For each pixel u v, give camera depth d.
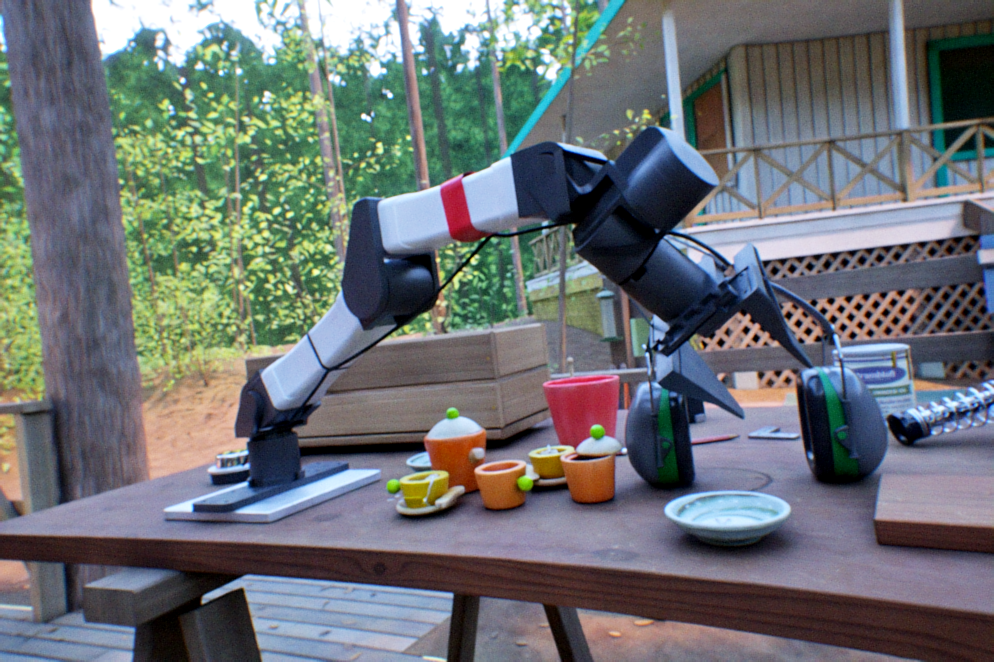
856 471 0.716
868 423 0.704
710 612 0.525
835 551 0.552
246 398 0.917
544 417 1.237
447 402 1.132
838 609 0.482
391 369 1.175
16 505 3.213
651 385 0.743
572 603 0.580
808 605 0.491
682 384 0.629
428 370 1.143
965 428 0.855
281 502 0.875
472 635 1.545
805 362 0.599
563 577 0.583
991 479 0.635
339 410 1.229
